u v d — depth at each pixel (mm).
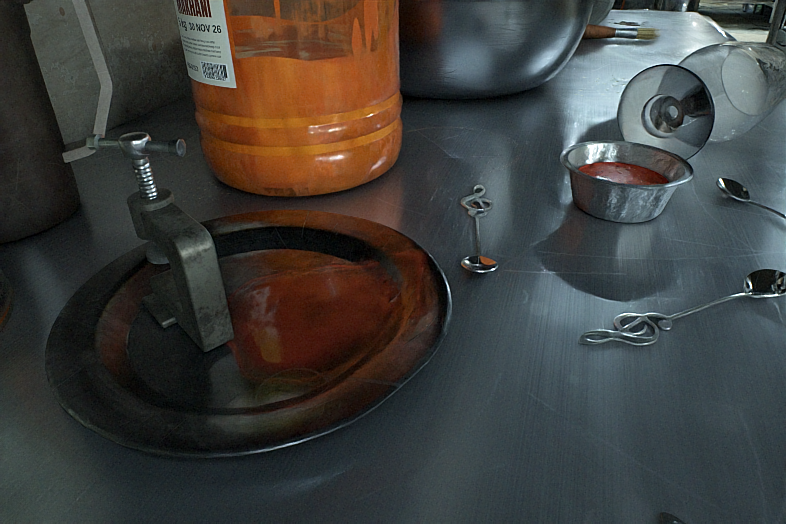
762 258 321
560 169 442
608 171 388
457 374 242
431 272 289
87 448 210
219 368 246
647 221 363
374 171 410
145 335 267
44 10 474
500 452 206
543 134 516
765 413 219
